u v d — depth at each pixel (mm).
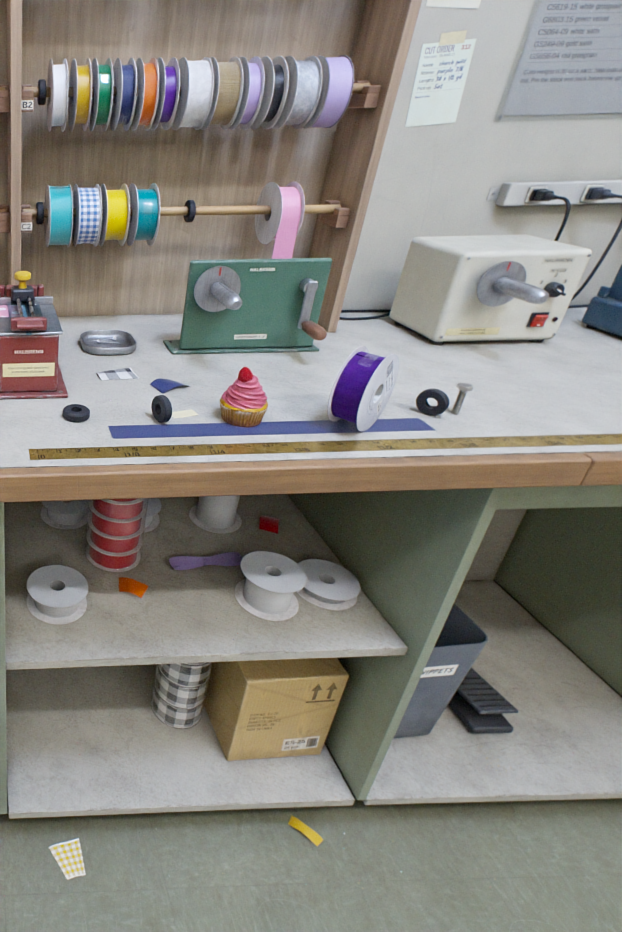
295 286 1074
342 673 1165
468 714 1329
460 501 909
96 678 1448
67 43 1088
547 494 861
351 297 1323
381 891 1143
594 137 1189
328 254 1204
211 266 1053
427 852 1200
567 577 1510
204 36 1090
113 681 1440
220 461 791
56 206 1092
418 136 1177
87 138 1162
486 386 985
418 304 1174
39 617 1101
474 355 1102
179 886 1151
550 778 1228
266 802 1188
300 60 1030
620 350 1115
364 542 1144
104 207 1116
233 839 1222
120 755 1276
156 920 1104
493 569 1707
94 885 1153
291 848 1207
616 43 1115
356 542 1169
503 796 1198
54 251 1259
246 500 1414
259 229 1190
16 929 1094
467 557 908
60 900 1132
